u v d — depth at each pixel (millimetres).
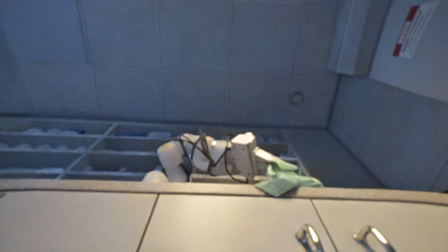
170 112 2331
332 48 1938
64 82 2202
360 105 1873
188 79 2206
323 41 2093
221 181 1188
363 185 1567
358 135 1884
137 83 2215
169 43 2082
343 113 2121
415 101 1360
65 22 2001
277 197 479
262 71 2179
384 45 1248
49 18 1991
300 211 441
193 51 2110
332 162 1818
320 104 2320
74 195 451
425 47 1017
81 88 2226
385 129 1584
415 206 472
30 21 2002
